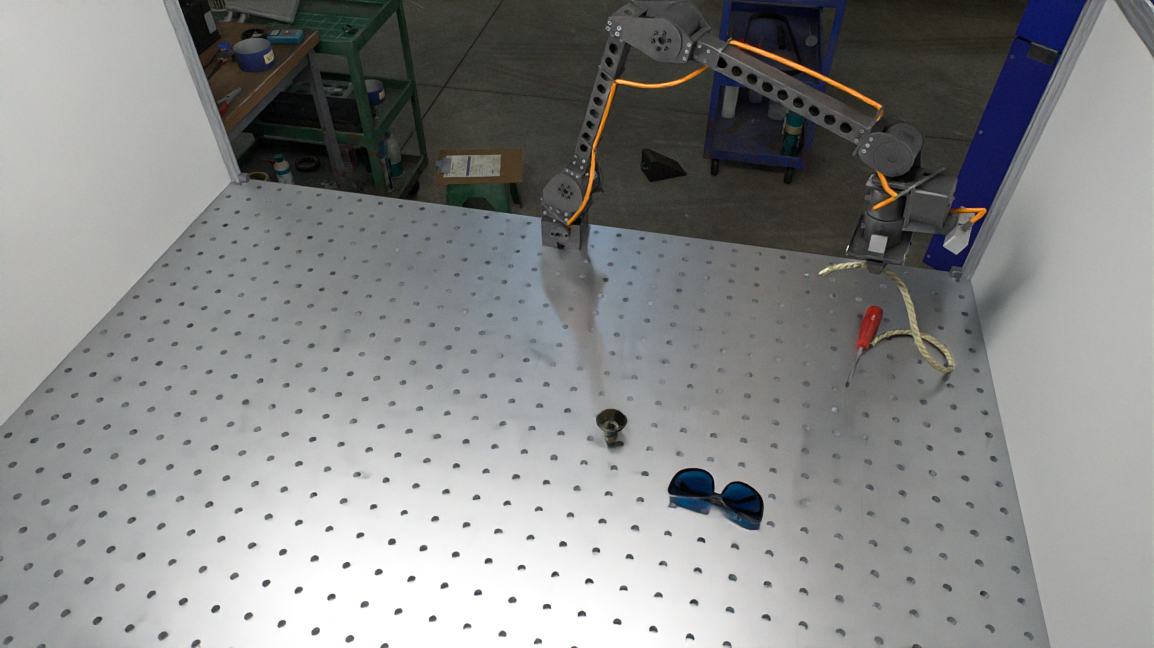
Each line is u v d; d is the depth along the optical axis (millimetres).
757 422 1302
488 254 1616
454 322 1471
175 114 1587
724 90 3447
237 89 2053
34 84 1257
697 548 1135
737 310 1496
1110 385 985
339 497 1196
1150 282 932
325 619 1058
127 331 1453
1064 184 1204
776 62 3076
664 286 1545
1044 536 1095
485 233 1666
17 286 1283
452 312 1491
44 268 1330
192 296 1522
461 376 1374
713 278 1563
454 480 1219
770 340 1439
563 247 1633
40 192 1299
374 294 1527
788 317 1483
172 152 1596
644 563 1118
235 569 1111
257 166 3127
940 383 1364
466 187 2828
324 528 1158
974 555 1128
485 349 1421
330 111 2679
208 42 2247
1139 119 1014
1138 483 893
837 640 1039
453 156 2930
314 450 1259
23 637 1040
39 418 1305
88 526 1160
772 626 1052
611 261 1600
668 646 1033
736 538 1147
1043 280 1226
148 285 1545
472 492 1203
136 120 1485
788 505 1187
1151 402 893
